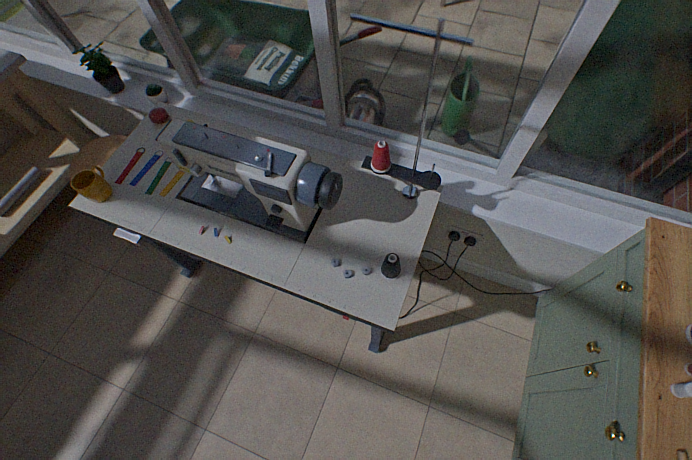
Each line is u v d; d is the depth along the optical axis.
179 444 1.575
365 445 1.555
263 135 1.368
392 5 2.951
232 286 1.894
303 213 1.094
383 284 1.090
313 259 1.133
